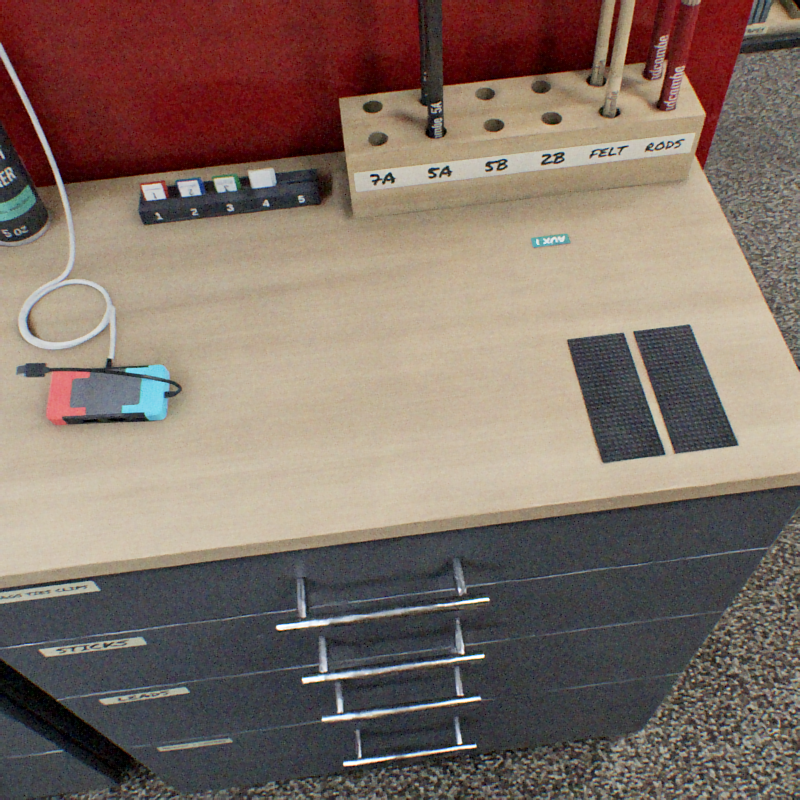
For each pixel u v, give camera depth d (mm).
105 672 820
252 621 759
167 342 735
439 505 632
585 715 1170
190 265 786
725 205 1993
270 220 814
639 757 1320
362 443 666
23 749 1069
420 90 796
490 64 820
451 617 808
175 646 787
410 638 842
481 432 667
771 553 1499
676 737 1334
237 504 641
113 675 829
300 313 746
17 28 737
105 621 722
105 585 665
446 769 1325
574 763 1320
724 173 2055
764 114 2171
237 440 674
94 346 736
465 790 1306
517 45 807
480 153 762
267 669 867
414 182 780
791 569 1481
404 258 777
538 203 809
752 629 1425
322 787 1319
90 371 639
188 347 730
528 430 666
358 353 717
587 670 999
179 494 649
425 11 664
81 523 639
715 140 2124
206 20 751
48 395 709
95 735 1197
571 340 713
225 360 720
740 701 1360
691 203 799
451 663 787
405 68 813
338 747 1155
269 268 778
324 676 784
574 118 762
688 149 786
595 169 793
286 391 699
